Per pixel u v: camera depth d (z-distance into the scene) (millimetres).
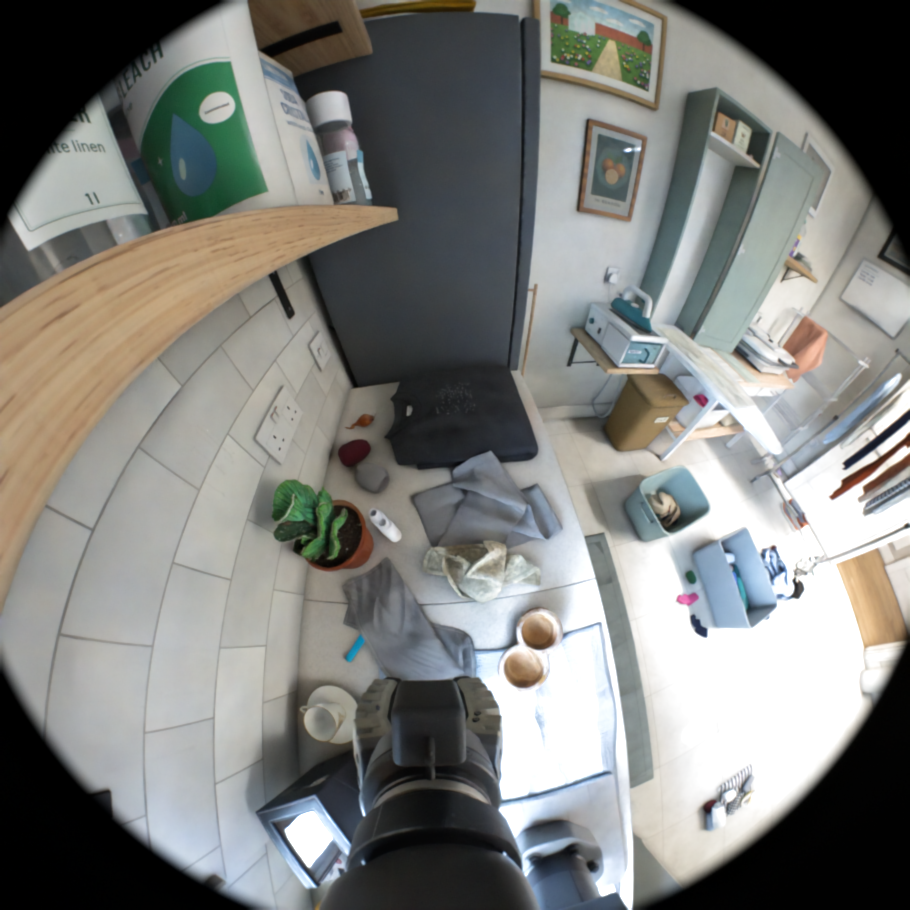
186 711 102
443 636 358
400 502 529
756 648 575
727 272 632
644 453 1560
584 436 1707
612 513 1324
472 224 442
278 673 266
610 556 1164
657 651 796
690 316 959
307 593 410
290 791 116
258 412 357
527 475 544
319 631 364
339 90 168
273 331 392
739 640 655
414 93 197
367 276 527
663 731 519
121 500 120
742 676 520
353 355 720
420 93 198
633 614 951
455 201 396
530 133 263
